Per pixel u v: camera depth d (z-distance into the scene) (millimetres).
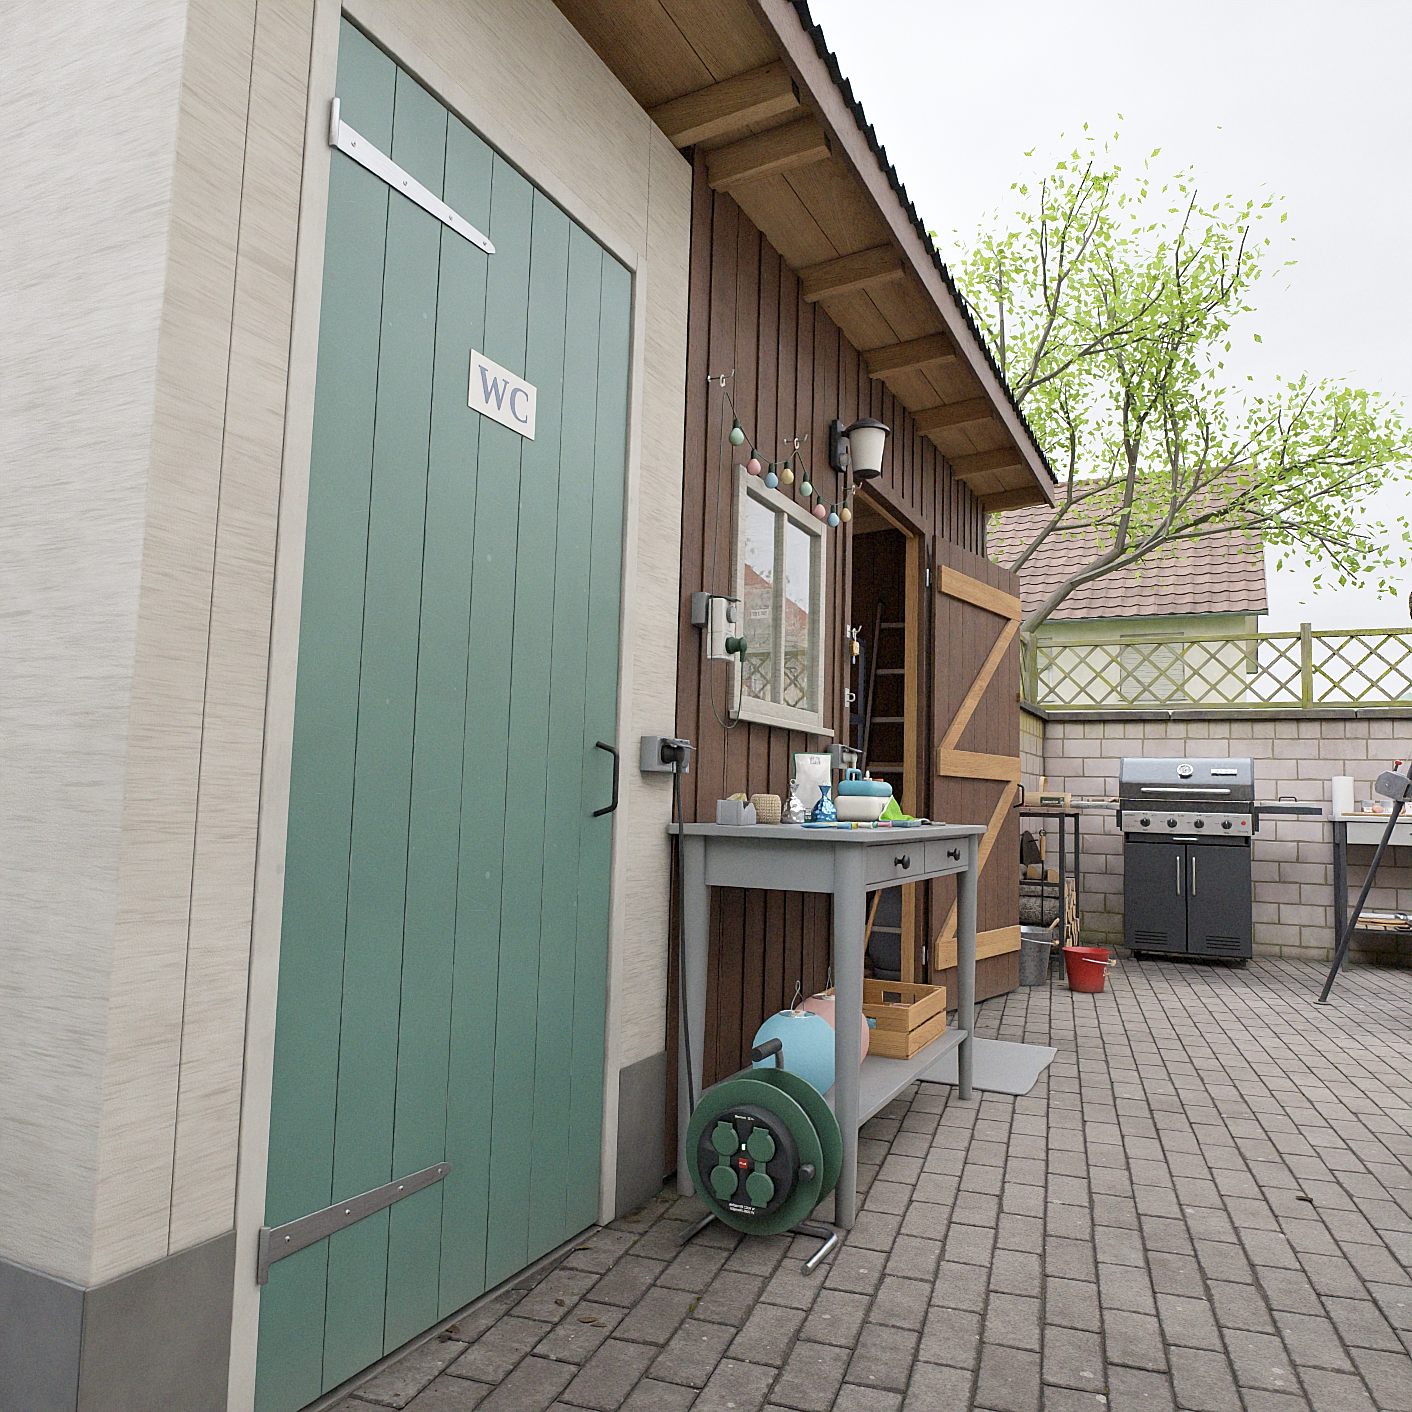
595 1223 2142
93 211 1359
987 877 4780
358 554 1572
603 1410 1502
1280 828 6552
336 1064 1518
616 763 2128
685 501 2499
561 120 2063
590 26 2247
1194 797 6036
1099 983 5046
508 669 1895
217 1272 1321
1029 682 7295
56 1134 1225
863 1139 2753
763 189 2850
